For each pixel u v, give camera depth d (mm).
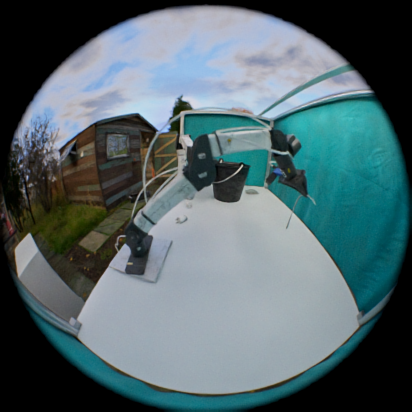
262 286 303
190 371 86
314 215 522
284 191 888
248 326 195
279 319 193
